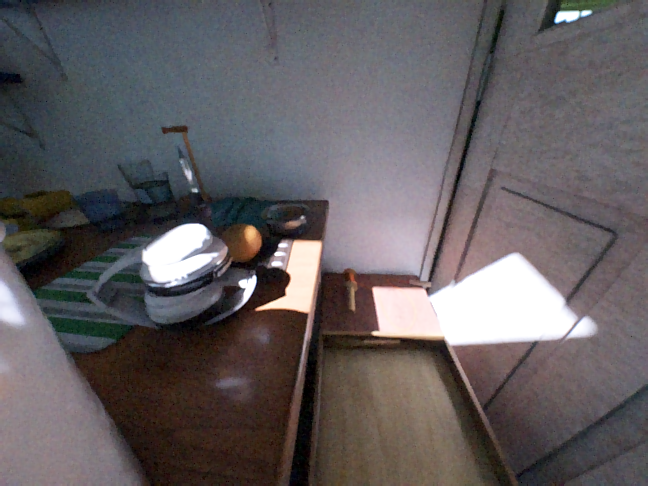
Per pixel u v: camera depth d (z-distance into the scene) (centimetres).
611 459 30.5
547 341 39.9
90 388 11.5
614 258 30.0
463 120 54.3
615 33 27.6
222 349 24.4
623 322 28.4
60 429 7.8
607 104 29.0
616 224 29.6
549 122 36.7
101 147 65.8
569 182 34.2
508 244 47.0
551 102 36.2
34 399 7.0
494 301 51.7
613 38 27.9
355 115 56.6
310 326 29.0
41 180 73.1
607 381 30.2
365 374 48.9
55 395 7.9
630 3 26.0
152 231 51.5
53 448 7.3
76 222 54.6
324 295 72.0
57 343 9.3
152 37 51.2
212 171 67.1
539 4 37.0
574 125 33.0
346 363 51.2
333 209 70.7
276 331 26.3
